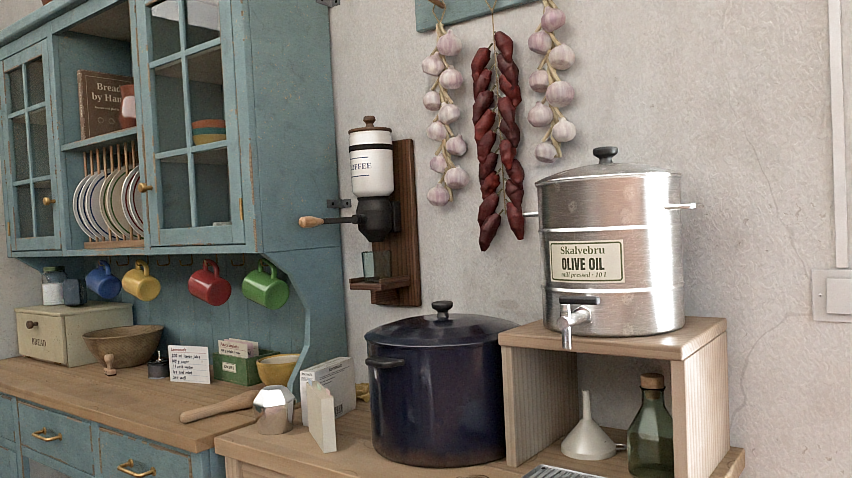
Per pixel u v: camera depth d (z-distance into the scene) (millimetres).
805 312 1059
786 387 1082
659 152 1187
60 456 1763
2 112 2294
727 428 1099
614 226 968
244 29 1450
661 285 980
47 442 1809
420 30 1478
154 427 1414
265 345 1881
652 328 976
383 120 1586
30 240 2215
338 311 1670
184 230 1638
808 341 1058
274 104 1514
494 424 1109
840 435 1038
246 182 1472
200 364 1805
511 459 1087
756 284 1101
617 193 965
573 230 995
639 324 972
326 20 1653
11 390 1895
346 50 1646
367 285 1481
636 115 1208
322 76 1638
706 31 1125
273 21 1516
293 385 1546
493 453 1108
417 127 1523
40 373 2051
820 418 1054
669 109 1171
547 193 1038
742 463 1098
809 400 1063
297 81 1572
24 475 1937
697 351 960
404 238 1542
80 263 2533
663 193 980
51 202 2067
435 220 1508
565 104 1265
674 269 997
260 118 1481
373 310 1644
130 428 1475
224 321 1996
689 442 917
